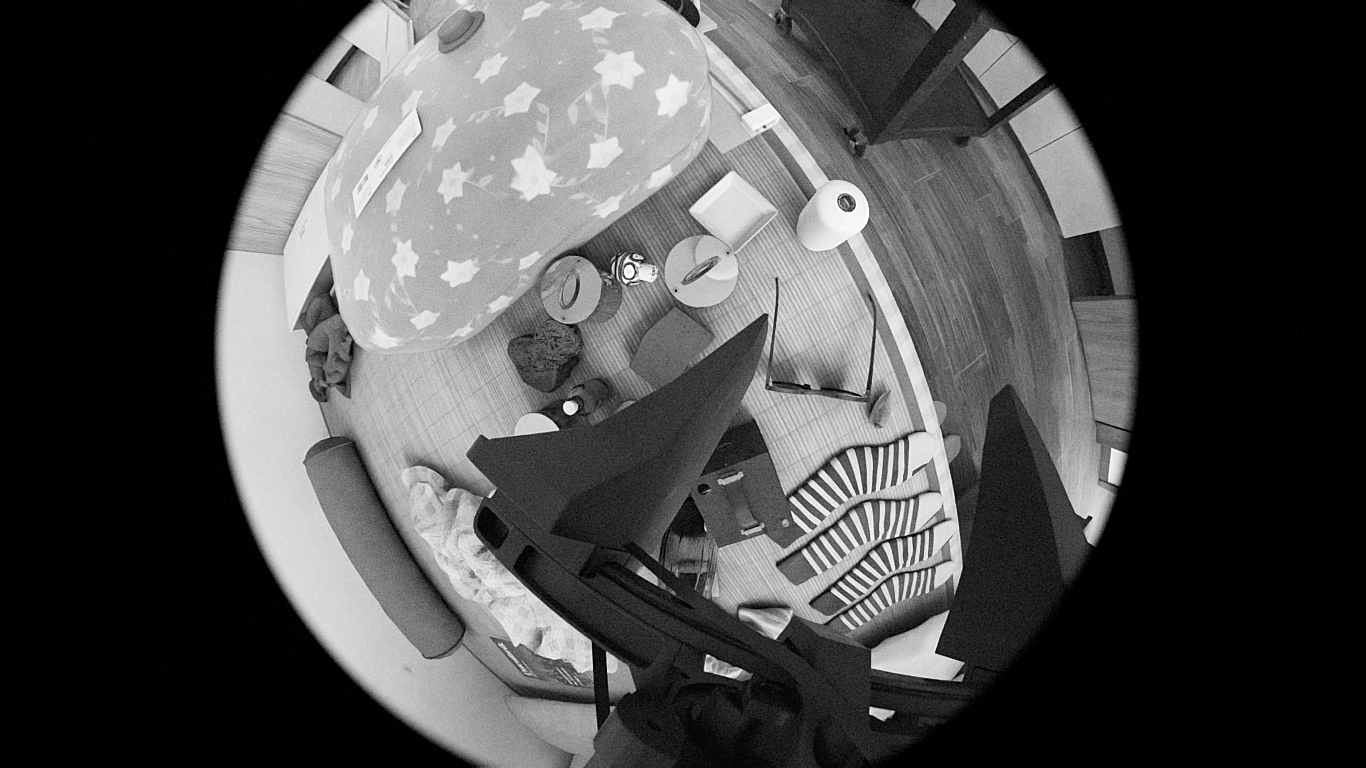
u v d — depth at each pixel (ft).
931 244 2.579
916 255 2.619
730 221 1.244
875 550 1.263
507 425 1.479
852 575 1.286
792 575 1.317
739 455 1.019
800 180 1.202
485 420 1.497
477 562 1.177
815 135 2.648
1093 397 2.144
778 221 1.234
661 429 0.204
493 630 1.735
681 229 1.289
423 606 1.494
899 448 1.211
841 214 0.873
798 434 1.297
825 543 1.287
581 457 0.168
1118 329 1.450
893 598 1.263
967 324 2.582
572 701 1.753
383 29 2.146
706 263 0.961
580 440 0.186
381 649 1.236
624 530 0.194
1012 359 2.499
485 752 1.114
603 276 1.127
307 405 1.849
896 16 1.733
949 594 1.232
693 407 0.217
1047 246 2.249
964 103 1.775
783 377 1.286
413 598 1.464
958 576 1.231
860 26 1.842
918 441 1.197
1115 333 1.516
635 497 0.188
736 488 0.949
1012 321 2.466
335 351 1.472
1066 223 1.880
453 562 1.305
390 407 1.624
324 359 1.503
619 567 0.185
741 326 1.292
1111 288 1.818
